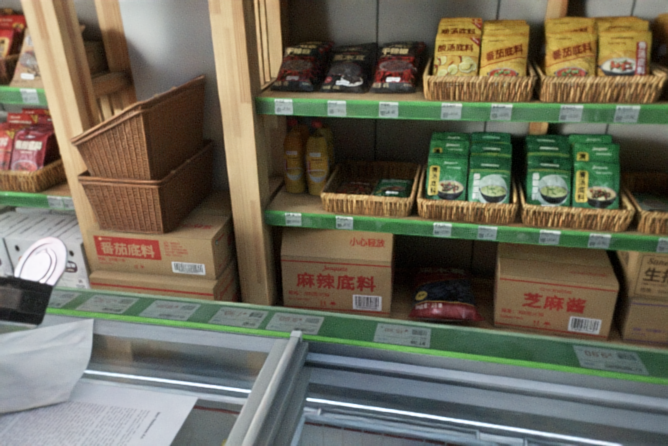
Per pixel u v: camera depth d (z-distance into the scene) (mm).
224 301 2004
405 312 2117
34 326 450
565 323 1955
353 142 2266
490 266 2374
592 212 1732
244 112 1784
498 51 1721
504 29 1775
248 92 1753
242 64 1719
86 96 1942
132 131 1748
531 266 1972
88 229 1957
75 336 849
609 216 1806
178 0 1991
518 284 1935
